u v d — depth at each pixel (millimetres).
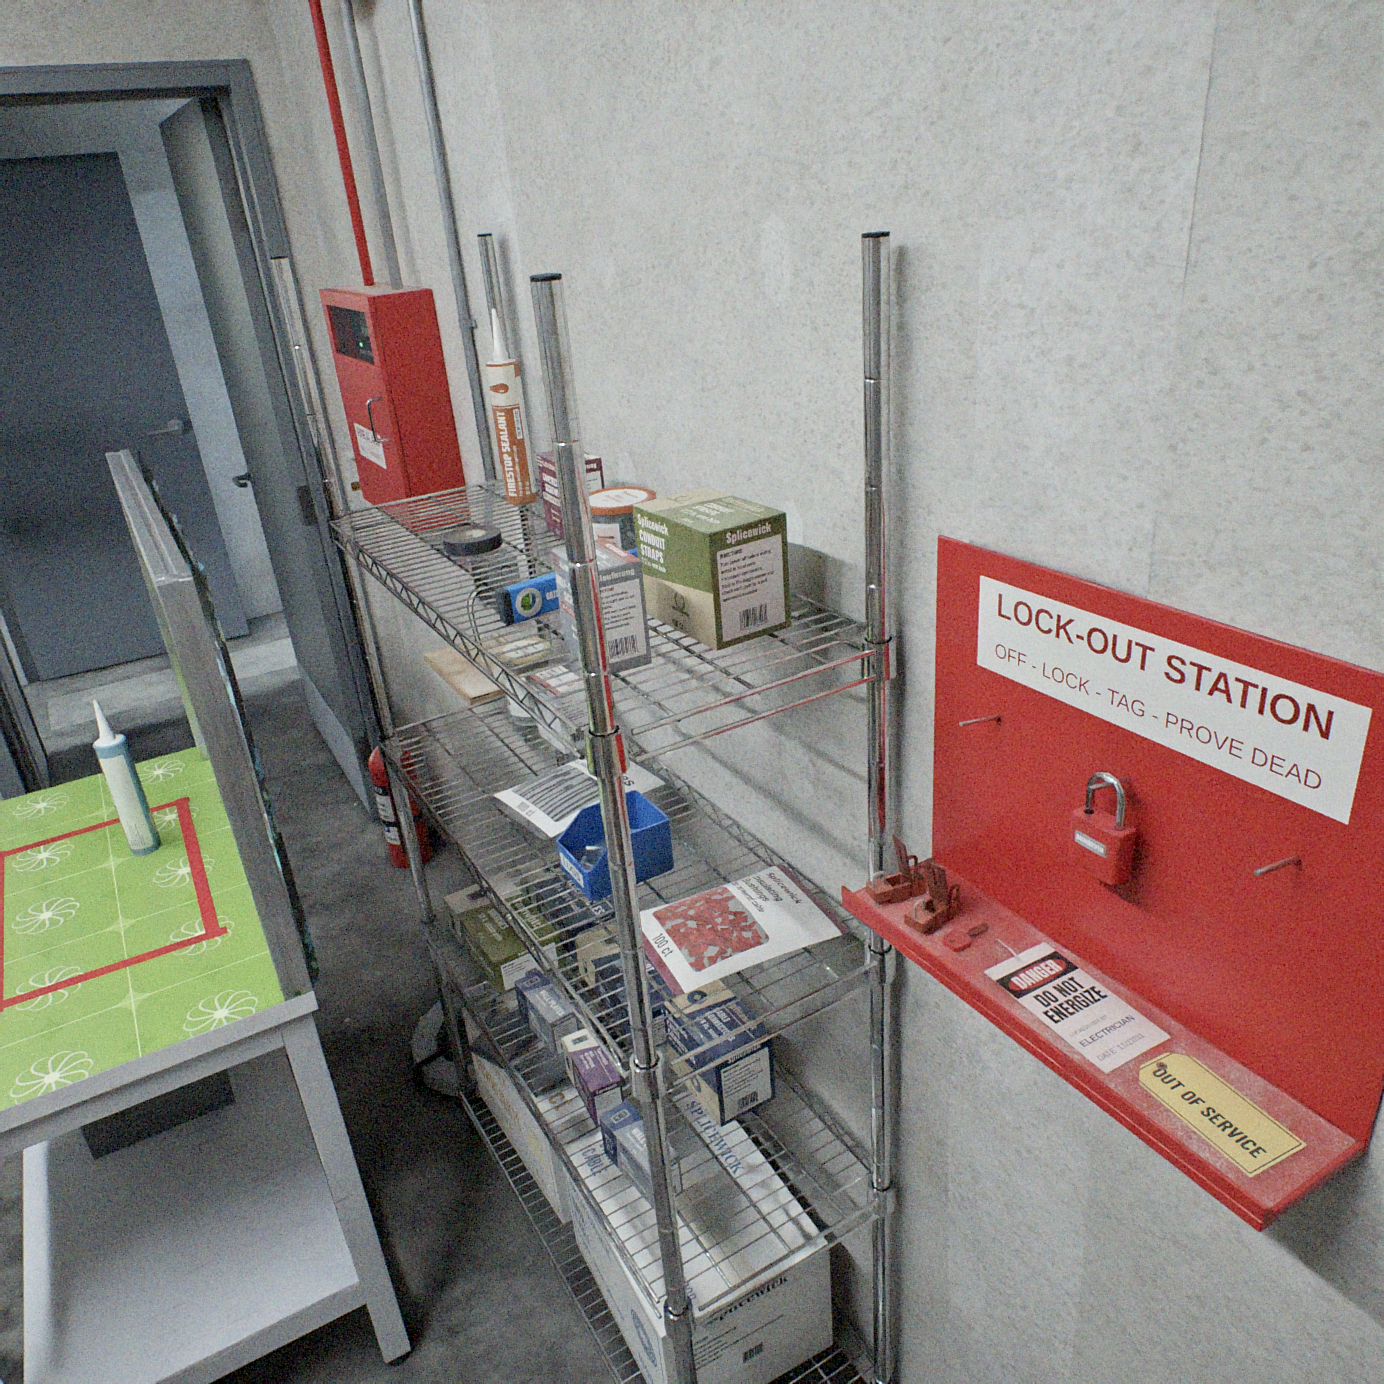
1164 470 818
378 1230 2141
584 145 1435
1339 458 703
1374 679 718
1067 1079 914
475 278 1898
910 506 1079
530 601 1281
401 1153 2309
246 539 5286
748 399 1272
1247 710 807
